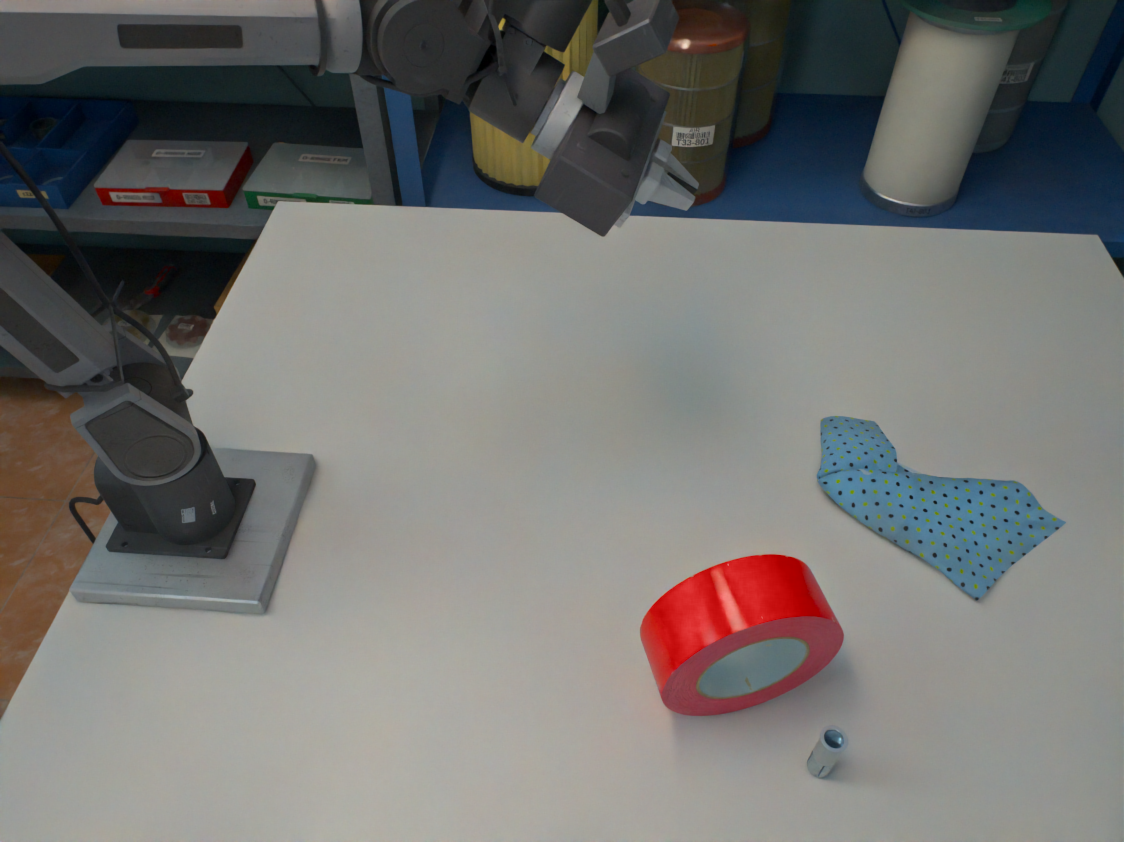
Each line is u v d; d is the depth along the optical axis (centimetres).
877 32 152.7
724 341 89.6
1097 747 60.4
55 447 175.1
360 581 69.9
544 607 68.2
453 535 72.9
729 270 97.9
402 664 64.9
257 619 67.5
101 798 58.2
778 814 57.4
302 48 48.4
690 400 83.8
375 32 49.6
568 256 99.8
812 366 87.0
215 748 60.5
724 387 85.0
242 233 143.5
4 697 138.6
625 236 102.4
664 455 79.0
